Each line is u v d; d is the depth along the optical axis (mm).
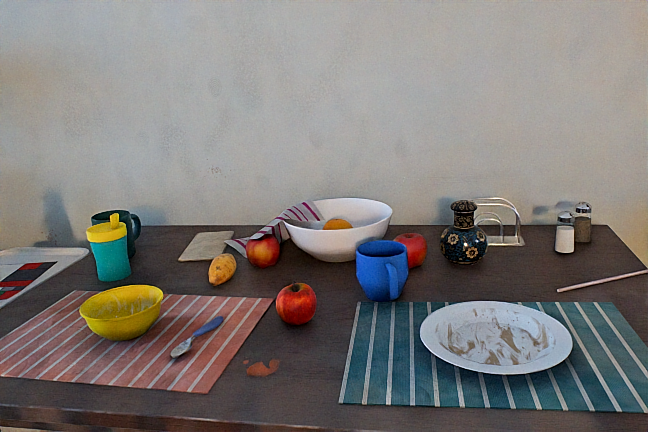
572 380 715
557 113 1259
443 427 648
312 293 911
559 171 1295
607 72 1215
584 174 1286
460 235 1087
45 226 1610
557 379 719
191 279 1129
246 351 842
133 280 1144
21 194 1594
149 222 1541
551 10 1201
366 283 959
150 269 1198
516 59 1243
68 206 1576
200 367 802
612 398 675
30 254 1396
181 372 793
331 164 1394
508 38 1233
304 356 818
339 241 1101
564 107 1253
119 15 1386
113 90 1447
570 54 1219
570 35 1208
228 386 756
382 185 1385
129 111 1456
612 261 1080
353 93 1333
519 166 1309
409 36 1271
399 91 1311
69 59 1445
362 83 1322
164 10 1361
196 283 1108
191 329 916
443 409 680
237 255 1247
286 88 1360
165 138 1459
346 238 1098
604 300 927
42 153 1542
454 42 1257
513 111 1276
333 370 777
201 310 983
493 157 1314
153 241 1382
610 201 1293
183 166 1472
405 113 1323
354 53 1305
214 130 1427
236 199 1471
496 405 677
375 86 1318
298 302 888
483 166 1325
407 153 1350
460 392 706
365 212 1288
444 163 1340
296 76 1346
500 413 666
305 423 671
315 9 1293
